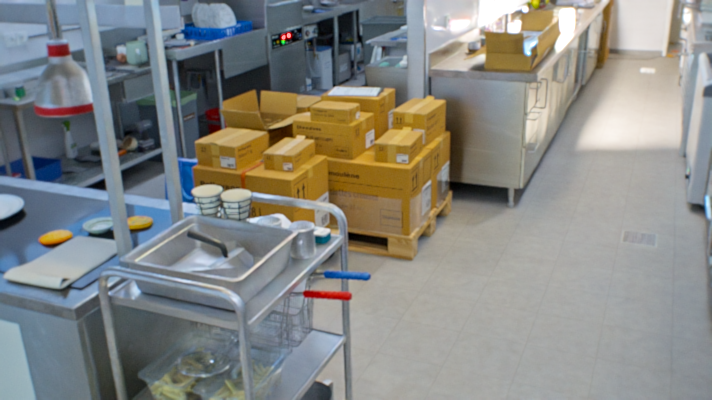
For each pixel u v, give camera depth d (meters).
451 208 4.716
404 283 3.742
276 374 1.970
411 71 4.503
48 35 4.821
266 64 6.579
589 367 2.997
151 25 1.914
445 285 3.710
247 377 1.673
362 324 3.366
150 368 2.067
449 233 4.335
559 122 5.968
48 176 4.713
